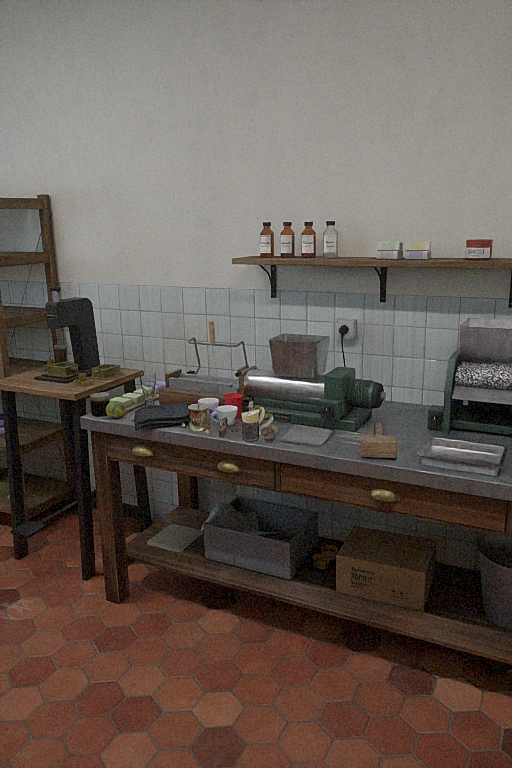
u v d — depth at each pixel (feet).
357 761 6.268
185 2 8.738
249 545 8.372
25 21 10.015
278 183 8.753
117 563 8.766
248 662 7.696
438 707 6.936
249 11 8.366
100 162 10.009
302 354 7.645
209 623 8.452
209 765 6.253
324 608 7.647
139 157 9.663
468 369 7.210
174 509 10.339
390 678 7.386
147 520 10.755
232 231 9.248
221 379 8.664
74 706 7.055
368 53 7.821
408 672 7.477
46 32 9.886
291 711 6.919
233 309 9.553
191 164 9.291
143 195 9.793
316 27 8.028
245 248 9.219
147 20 9.061
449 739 6.511
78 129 10.049
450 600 7.757
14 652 7.953
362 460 6.609
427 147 7.772
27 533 9.178
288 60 8.287
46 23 9.846
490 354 7.298
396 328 8.488
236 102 8.749
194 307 9.861
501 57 7.189
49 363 10.177
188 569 8.555
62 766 6.273
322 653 7.831
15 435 9.799
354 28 7.826
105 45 9.467
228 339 9.719
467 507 6.277
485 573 7.215
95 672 7.574
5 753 6.440
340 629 8.282
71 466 11.104
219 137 8.988
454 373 7.264
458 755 6.316
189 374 8.905
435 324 8.240
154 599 9.011
